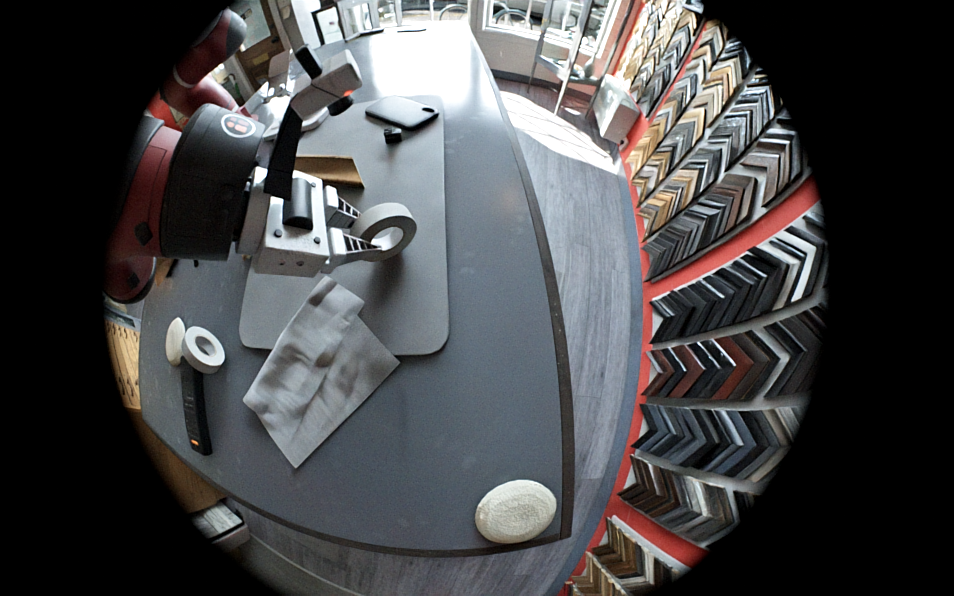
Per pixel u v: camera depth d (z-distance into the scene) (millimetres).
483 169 330
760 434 185
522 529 154
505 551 154
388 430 209
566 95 1991
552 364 240
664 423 620
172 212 53
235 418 187
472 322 253
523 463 201
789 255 220
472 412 221
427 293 257
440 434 211
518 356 242
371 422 211
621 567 311
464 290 265
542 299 264
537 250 286
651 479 525
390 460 197
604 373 1037
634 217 1257
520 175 330
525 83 2016
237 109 344
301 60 55
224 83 1192
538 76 1888
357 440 202
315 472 181
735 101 305
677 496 358
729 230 495
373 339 236
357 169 304
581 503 783
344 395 218
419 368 234
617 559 361
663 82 772
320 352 227
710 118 491
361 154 333
